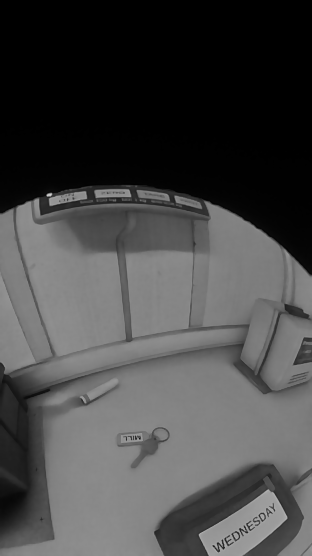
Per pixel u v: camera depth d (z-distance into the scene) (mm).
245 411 316
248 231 171
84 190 71
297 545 169
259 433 286
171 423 318
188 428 309
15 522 241
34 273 236
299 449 255
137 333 388
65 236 197
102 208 118
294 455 251
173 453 286
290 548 171
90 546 221
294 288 288
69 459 299
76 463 293
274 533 170
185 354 431
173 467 273
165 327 391
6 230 139
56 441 321
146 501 249
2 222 114
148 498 251
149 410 339
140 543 218
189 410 330
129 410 344
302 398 321
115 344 379
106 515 243
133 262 264
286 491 198
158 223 199
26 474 271
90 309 320
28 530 234
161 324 383
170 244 240
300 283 241
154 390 367
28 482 277
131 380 391
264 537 171
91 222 184
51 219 121
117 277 282
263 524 180
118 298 316
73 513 248
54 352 369
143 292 316
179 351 425
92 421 338
